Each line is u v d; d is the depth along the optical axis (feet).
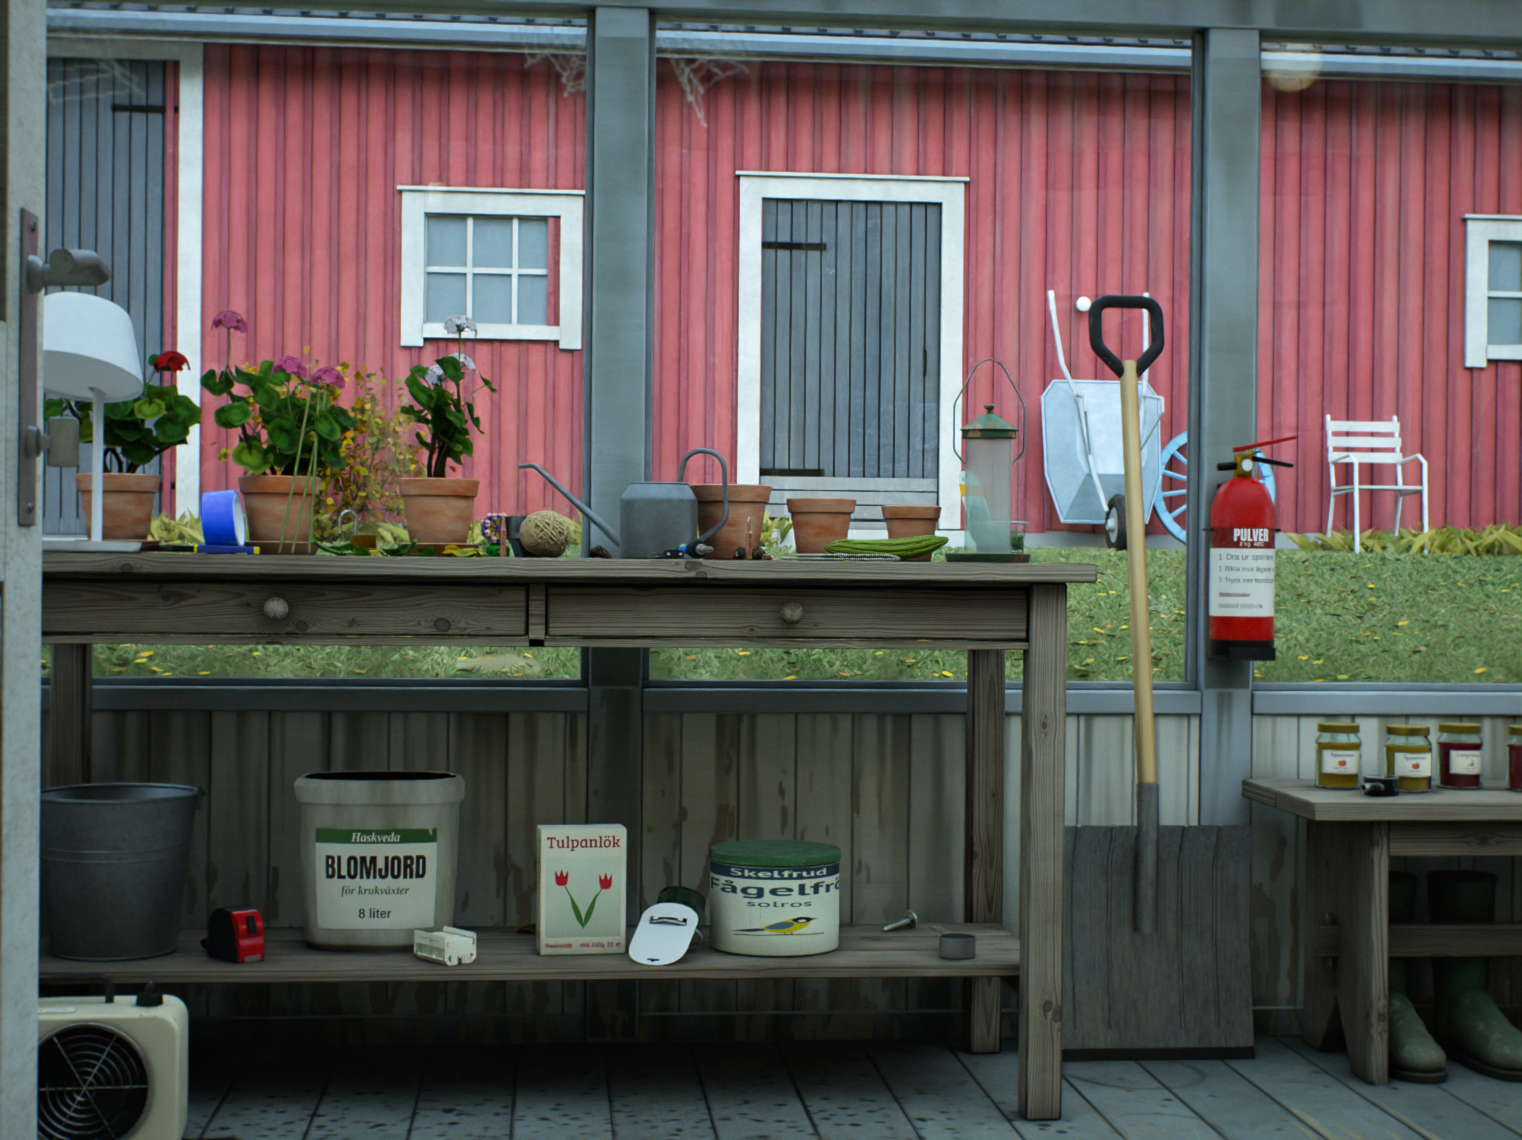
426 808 10.905
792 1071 11.534
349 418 11.576
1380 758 12.591
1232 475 12.481
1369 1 12.529
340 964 10.553
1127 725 12.444
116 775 11.893
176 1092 9.554
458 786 11.033
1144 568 12.161
